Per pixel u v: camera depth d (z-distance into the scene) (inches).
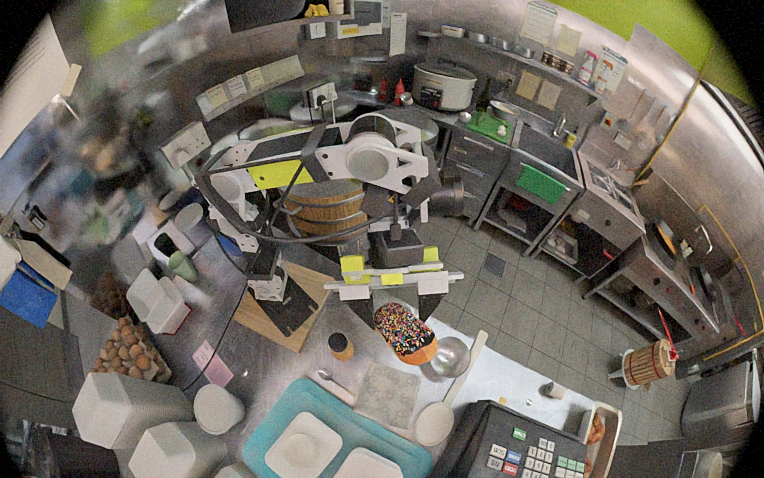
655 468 12.47
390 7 31.13
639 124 32.93
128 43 4.52
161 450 9.76
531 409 19.55
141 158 16.36
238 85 21.90
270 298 21.77
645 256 35.66
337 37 27.08
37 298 7.93
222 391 17.09
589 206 44.76
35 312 7.57
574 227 69.37
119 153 13.59
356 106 46.34
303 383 20.71
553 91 45.58
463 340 24.17
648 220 45.20
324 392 20.36
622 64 25.27
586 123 45.61
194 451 12.48
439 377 22.11
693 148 21.56
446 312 60.81
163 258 24.60
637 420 36.69
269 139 10.27
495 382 21.54
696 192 27.09
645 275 39.04
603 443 14.91
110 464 24.01
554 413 18.91
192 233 27.84
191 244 28.40
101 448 24.85
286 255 29.61
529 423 15.02
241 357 22.44
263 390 20.79
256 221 12.69
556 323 58.23
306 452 15.76
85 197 11.65
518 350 54.65
